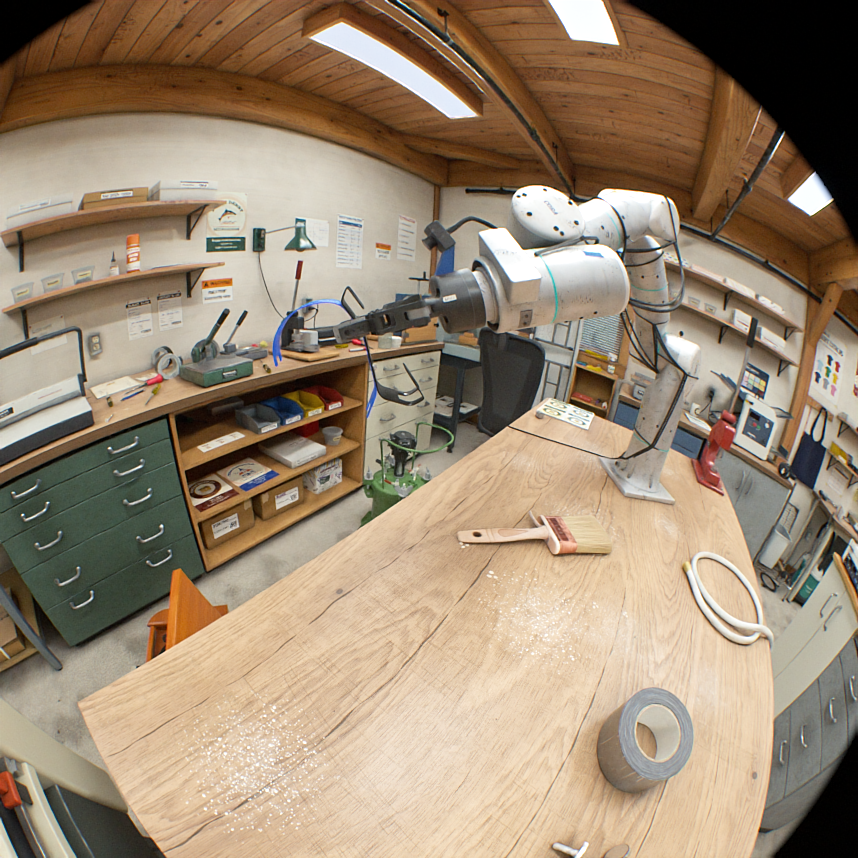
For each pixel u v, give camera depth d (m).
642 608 0.449
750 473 1.298
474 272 0.347
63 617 1.021
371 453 2.227
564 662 0.387
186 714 0.317
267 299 1.992
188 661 0.379
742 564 0.500
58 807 0.174
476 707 0.347
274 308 2.061
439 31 0.372
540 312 0.334
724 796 0.124
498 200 2.316
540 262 0.305
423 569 0.546
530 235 0.325
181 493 1.327
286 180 1.624
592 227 0.368
